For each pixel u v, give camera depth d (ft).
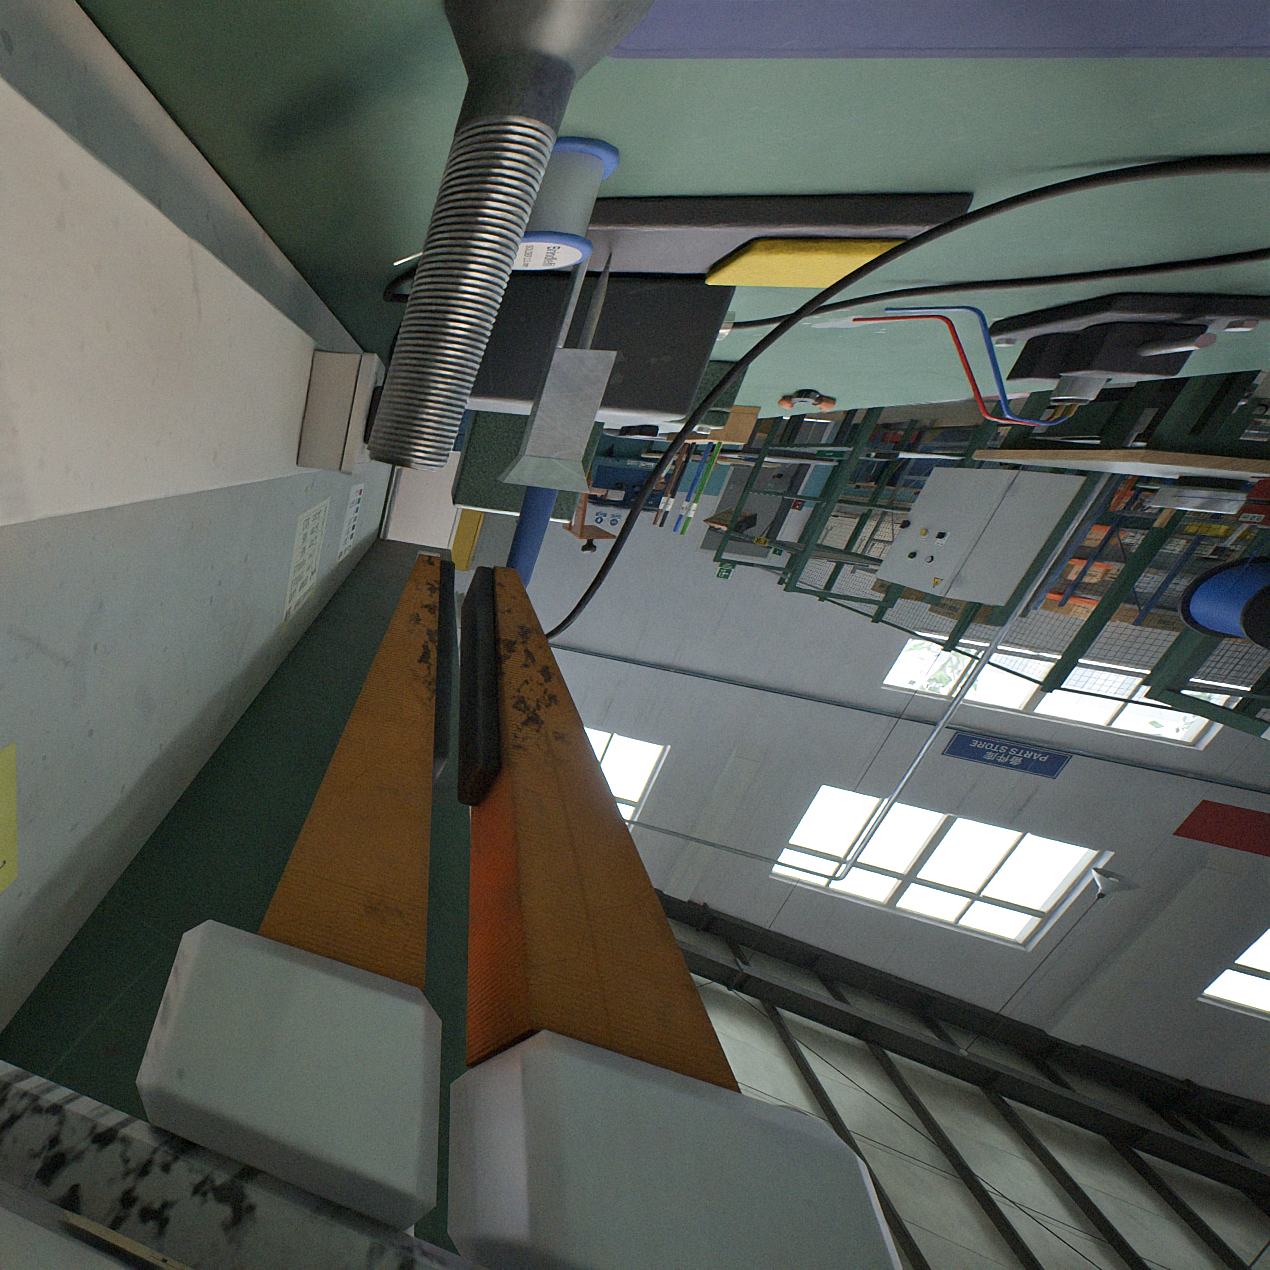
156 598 1.156
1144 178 0.700
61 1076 0.917
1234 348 1.345
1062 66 0.567
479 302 0.600
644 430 2.407
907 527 8.446
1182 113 0.612
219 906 1.274
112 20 0.658
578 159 0.806
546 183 0.822
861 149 0.740
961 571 7.543
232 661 1.819
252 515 1.655
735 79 0.638
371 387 1.441
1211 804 26.644
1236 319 1.059
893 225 0.844
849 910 33.321
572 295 1.062
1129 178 0.704
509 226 0.576
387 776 0.169
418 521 8.048
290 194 1.085
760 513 29.533
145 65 0.736
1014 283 1.091
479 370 1.425
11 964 0.947
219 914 1.254
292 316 1.576
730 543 30.348
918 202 0.828
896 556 8.524
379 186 1.007
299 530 2.319
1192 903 27.606
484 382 1.429
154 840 1.450
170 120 0.819
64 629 0.865
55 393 0.544
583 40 0.513
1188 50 0.518
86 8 0.643
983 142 0.698
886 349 1.710
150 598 1.129
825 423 27.647
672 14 0.544
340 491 3.115
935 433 23.616
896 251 0.820
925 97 0.632
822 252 0.900
